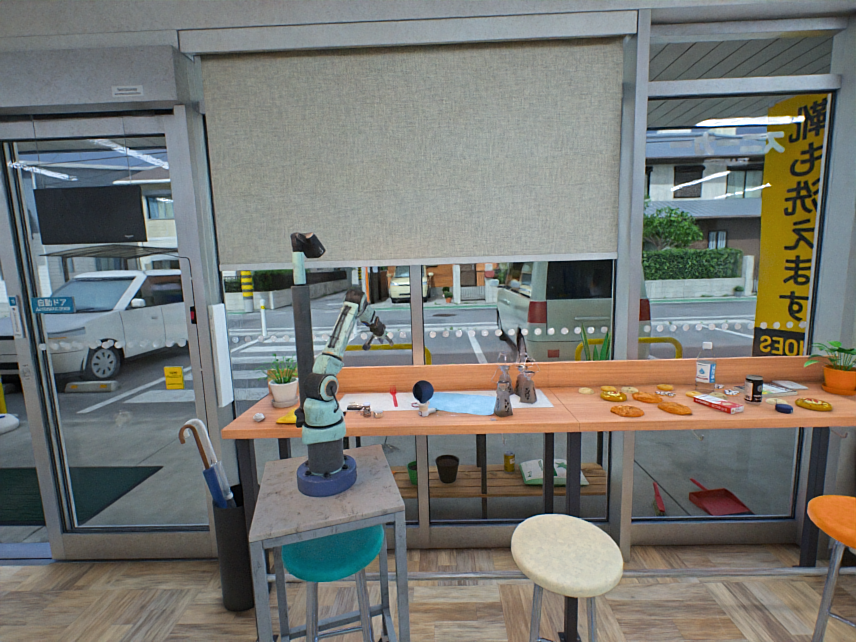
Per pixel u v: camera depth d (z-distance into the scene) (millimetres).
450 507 2399
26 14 1647
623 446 1846
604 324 4660
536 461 2416
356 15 1623
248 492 1458
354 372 1770
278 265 1825
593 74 1702
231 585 1690
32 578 1935
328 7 1621
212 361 1835
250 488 1456
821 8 1635
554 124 1730
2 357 4899
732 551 1972
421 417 1456
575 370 1749
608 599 1715
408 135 1747
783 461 2816
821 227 1827
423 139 1748
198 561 2015
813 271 1878
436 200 1779
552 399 1604
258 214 1802
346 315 1208
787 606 1654
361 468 1245
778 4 1601
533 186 1763
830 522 1229
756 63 2483
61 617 1708
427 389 1432
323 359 1136
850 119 1692
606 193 1761
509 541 2041
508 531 2034
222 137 1764
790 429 3328
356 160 1765
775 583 1772
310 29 1638
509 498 2473
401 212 1789
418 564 1949
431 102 1728
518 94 1718
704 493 2414
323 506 1052
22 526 2342
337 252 1818
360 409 1531
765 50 2329
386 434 1386
